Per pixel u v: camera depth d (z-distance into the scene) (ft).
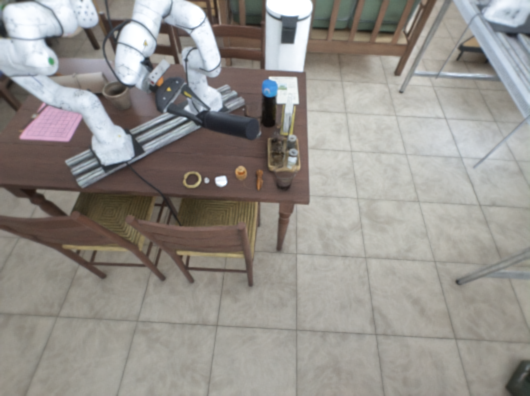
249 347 4.922
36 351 4.789
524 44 4.767
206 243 3.414
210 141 4.132
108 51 9.300
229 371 4.726
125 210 4.601
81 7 2.789
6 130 4.118
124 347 4.861
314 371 4.765
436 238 6.131
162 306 5.228
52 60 2.529
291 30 6.548
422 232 6.196
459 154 7.425
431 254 5.934
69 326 5.004
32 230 3.340
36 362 4.706
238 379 4.672
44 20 2.401
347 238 6.063
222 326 5.084
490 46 4.899
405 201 6.603
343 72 9.111
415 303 5.400
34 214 6.125
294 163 3.890
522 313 5.372
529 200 6.731
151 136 4.032
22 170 3.759
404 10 7.499
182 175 3.799
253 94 4.706
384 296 5.450
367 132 7.738
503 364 4.909
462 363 4.898
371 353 4.933
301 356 4.875
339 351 4.934
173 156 3.964
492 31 5.036
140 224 2.997
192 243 3.428
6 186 3.696
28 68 2.471
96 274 5.226
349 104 8.314
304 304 5.327
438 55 9.788
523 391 4.422
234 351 4.882
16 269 5.496
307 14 6.666
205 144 4.099
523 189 6.895
